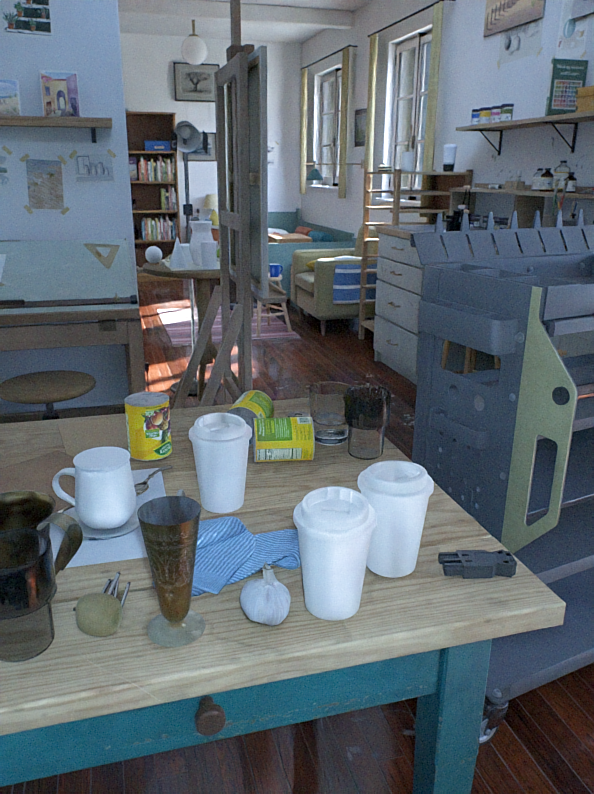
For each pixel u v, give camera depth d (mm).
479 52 4273
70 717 646
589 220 3438
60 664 680
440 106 4804
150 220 7622
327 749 1492
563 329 1253
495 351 1284
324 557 711
